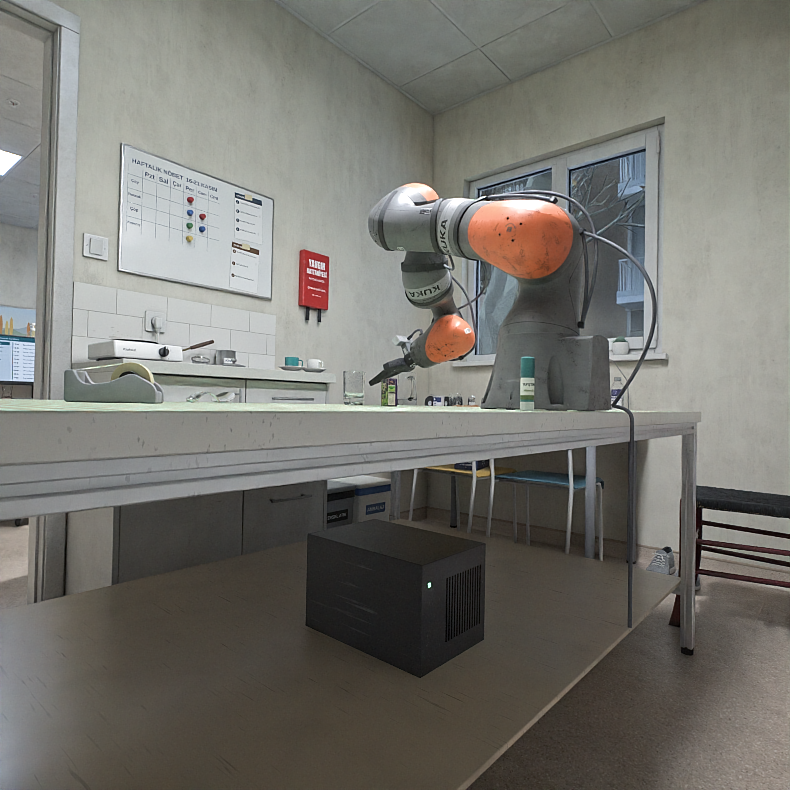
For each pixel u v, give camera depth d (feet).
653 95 8.835
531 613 4.563
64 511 1.136
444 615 3.642
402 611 3.555
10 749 2.678
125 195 6.751
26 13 5.992
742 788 3.552
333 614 4.005
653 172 8.937
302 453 1.621
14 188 16.490
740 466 7.907
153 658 3.644
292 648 3.831
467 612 3.853
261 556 6.078
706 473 8.194
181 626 4.165
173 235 7.233
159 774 2.520
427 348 5.253
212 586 5.071
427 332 5.282
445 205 4.092
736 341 7.979
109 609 4.472
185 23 7.401
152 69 7.053
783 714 4.427
